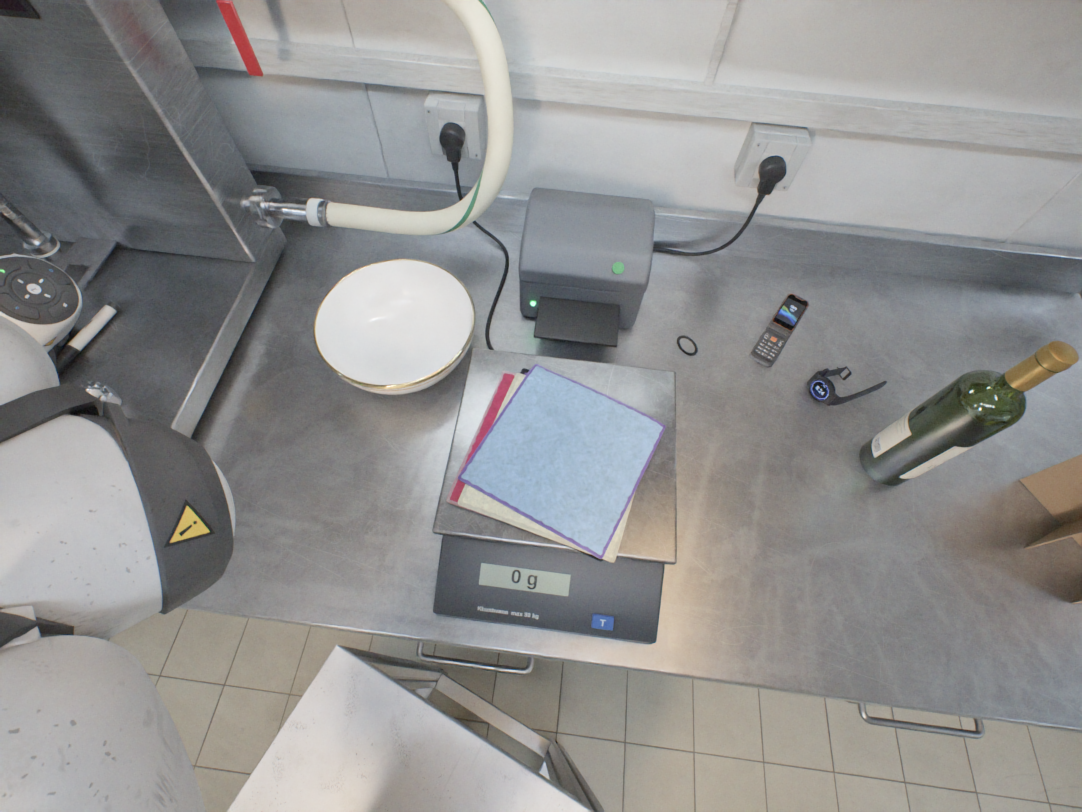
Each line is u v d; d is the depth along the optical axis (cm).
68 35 56.7
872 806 131.3
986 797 132.8
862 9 65.9
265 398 81.4
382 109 85.8
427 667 122.6
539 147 88.3
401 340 86.2
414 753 60.9
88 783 18.1
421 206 97.5
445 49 76.3
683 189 92.0
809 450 79.6
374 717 62.5
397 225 80.5
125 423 28.0
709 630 67.0
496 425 69.7
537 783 59.8
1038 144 75.6
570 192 84.3
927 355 88.7
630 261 77.8
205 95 70.8
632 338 88.8
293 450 77.4
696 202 94.1
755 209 85.9
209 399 81.1
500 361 75.6
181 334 79.6
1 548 21.6
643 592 63.2
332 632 147.2
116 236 84.9
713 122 80.9
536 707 139.7
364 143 91.8
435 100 79.7
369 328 86.6
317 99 85.6
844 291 95.2
